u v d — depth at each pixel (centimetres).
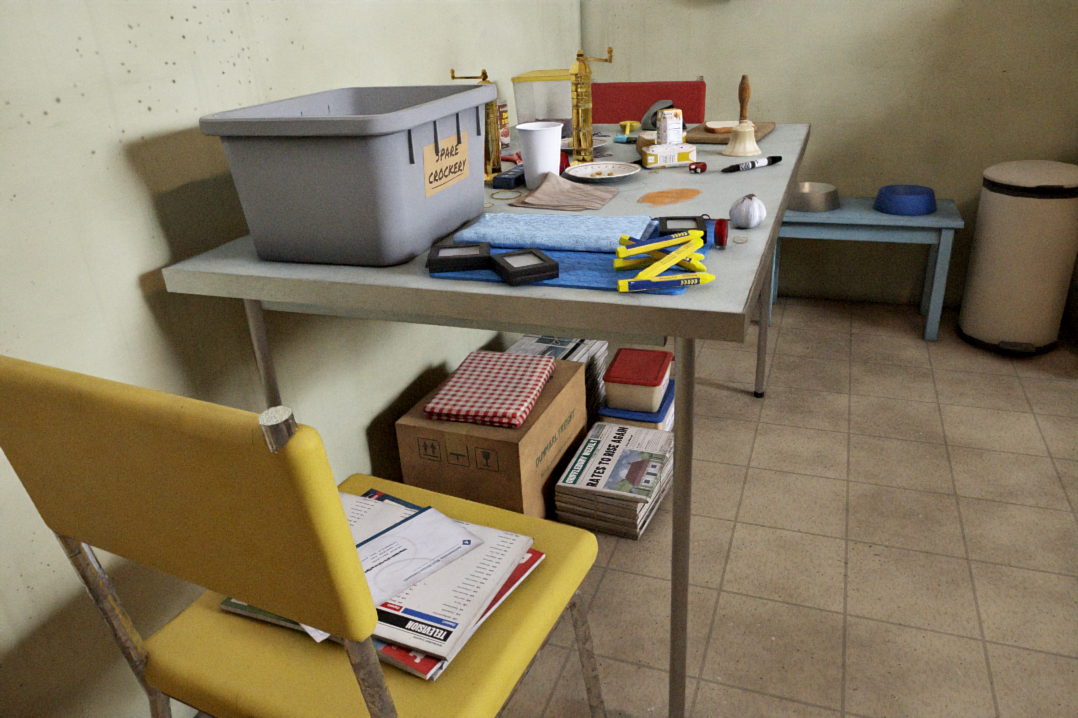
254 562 56.7
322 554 52.1
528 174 142.9
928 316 250.4
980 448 193.5
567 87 275.9
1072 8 232.2
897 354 245.1
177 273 108.9
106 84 104.1
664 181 144.7
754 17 262.5
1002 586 149.1
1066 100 241.9
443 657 76.5
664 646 139.9
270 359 119.9
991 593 147.6
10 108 92.4
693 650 138.7
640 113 241.2
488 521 99.8
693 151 154.7
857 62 257.4
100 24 102.4
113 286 108.2
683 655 114.4
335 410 161.3
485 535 93.6
